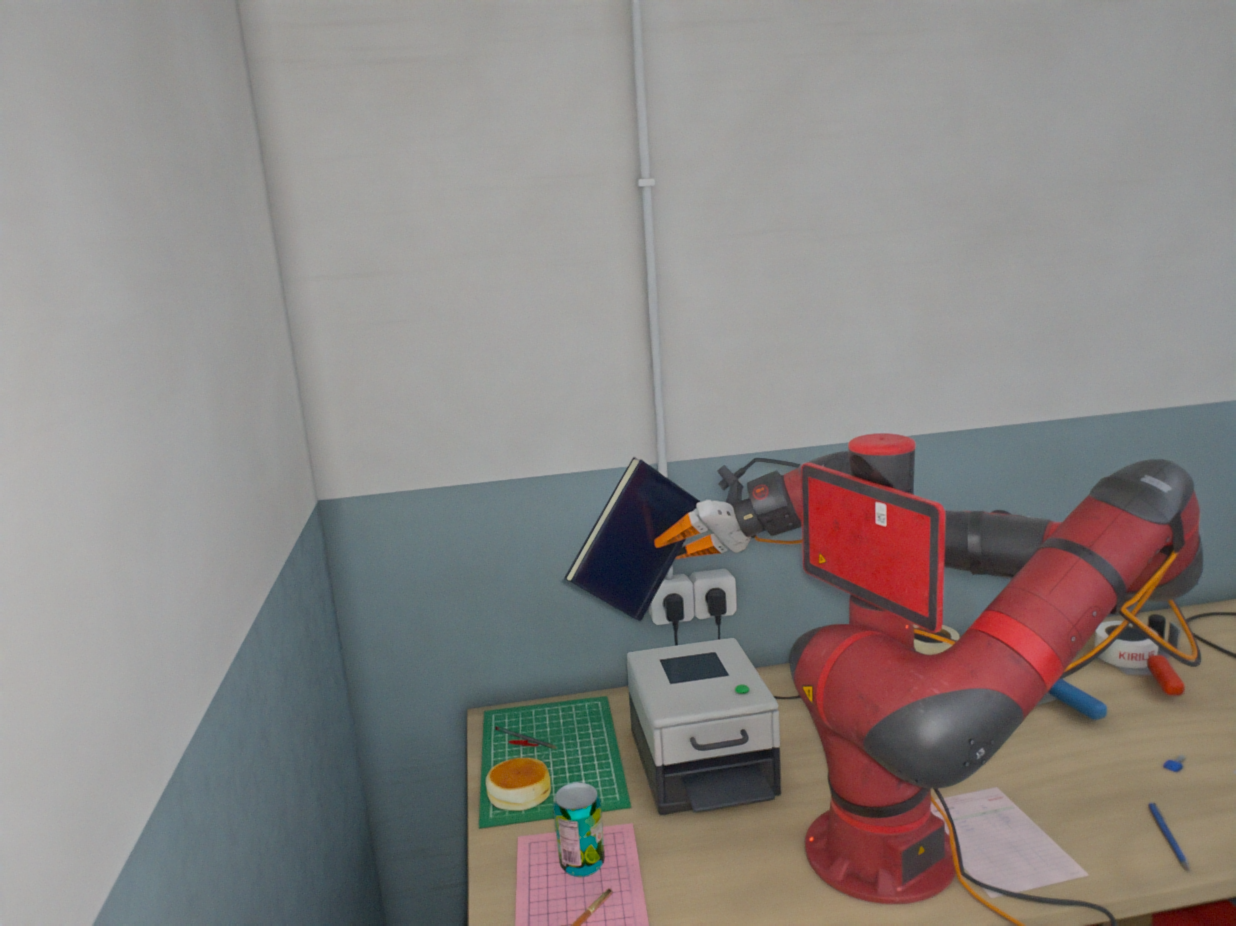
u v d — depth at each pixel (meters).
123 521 0.784
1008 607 1.058
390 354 1.625
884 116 1.666
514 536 1.744
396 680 1.775
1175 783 1.439
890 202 1.706
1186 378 1.899
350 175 1.543
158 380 0.907
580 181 1.606
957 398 1.825
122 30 0.913
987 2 1.647
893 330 1.768
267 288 1.440
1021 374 1.835
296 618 1.392
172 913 0.798
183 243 1.036
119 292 0.831
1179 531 1.096
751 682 1.499
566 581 1.783
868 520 1.180
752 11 1.585
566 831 1.298
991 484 1.885
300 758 1.321
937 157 1.700
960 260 1.756
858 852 1.266
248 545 1.169
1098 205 1.775
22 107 0.682
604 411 1.713
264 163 1.517
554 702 1.804
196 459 0.998
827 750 1.270
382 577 1.721
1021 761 1.521
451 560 1.735
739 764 1.448
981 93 1.685
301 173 1.530
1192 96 1.753
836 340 1.754
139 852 0.744
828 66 1.628
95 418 0.751
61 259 0.720
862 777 1.240
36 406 0.654
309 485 1.603
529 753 1.637
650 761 1.473
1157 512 1.080
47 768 0.614
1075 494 1.923
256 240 1.400
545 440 1.708
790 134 1.646
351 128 1.526
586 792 1.329
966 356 1.806
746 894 1.269
